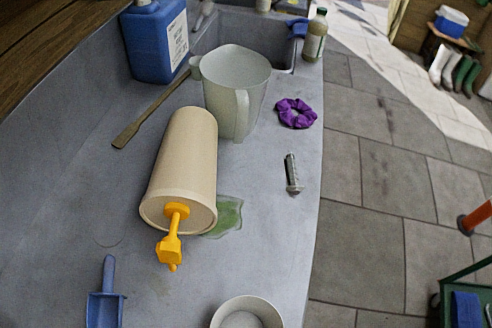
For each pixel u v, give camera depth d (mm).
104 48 642
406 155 1674
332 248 1315
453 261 1161
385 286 1149
